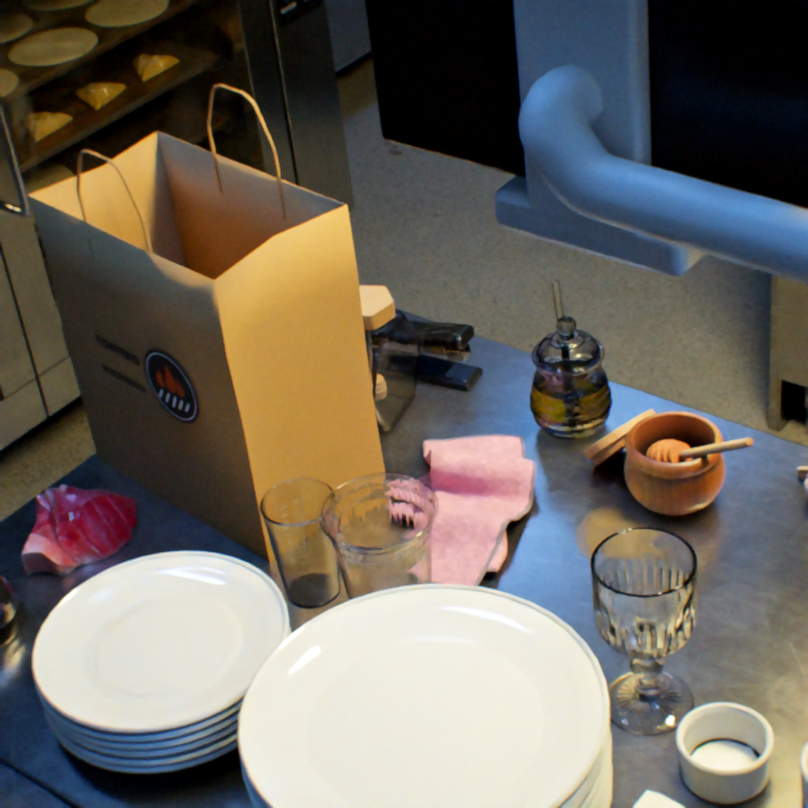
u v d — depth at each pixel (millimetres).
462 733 1223
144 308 1467
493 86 743
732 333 3358
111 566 1554
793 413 3109
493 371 1746
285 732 1234
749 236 631
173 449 1560
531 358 1758
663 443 1525
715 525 1512
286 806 1166
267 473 1490
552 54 696
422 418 1692
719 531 1504
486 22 727
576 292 3543
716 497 1543
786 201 676
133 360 1527
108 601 1425
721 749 1290
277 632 1362
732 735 1296
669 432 1553
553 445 1633
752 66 653
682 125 689
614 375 3283
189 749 1305
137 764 1308
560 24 685
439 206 3907
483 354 1773
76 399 3414
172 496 1612
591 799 1178
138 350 1511
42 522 1550
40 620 1504
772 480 1554
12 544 1596
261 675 1271
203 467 1533
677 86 681
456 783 1185
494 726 1225
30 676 1446
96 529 1561
